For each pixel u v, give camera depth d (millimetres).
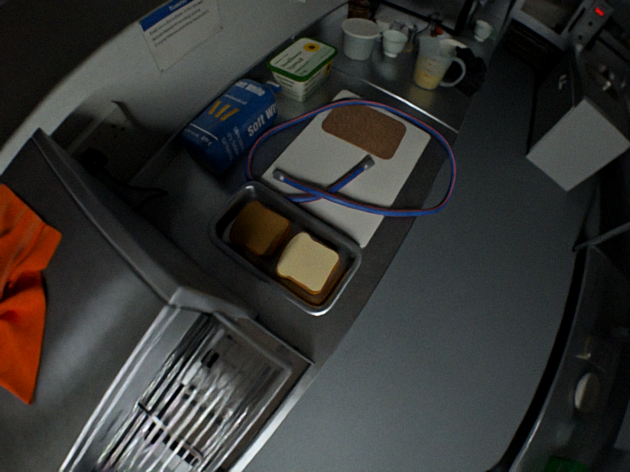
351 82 807
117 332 193
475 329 1391
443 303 1448
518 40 2043
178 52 518
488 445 1135
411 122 754
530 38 2124
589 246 1365
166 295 205
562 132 1423
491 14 1104
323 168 678
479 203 1669
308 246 591
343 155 692
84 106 401
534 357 1309
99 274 209
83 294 202
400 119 741
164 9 411
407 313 1431
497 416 1198
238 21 601
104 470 230
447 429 1194
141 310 200
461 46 866
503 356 1326
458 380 1292
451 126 755
